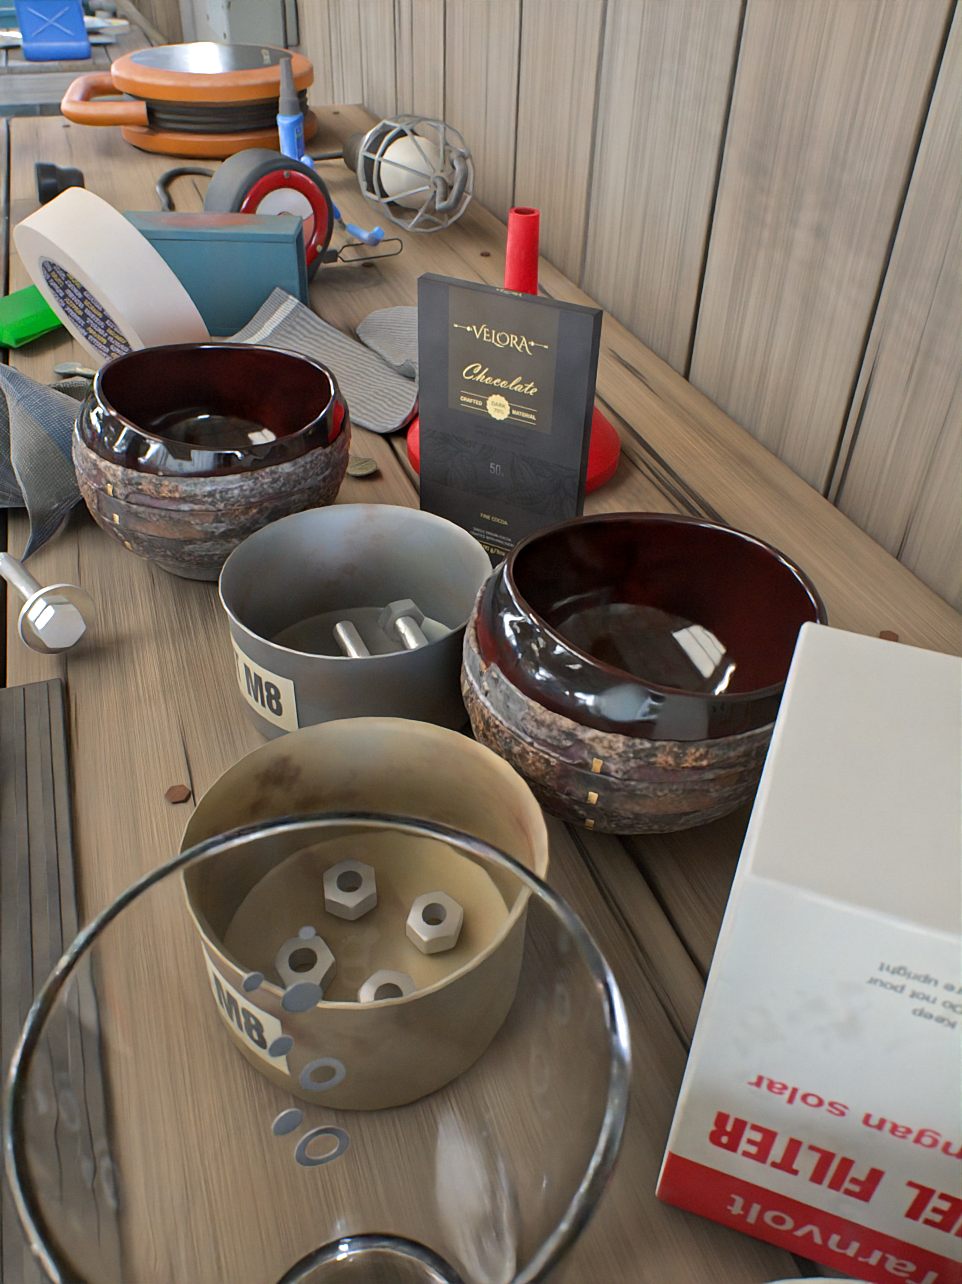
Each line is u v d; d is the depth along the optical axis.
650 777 0.312
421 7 1.058
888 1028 0.201
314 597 0.458
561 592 0.403
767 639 0.380
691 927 0.343
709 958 0.334
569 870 0.359
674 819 0.329
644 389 0.669
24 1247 0.257
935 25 0.443
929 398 0.487
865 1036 0.205
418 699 0.382
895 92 0.472
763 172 0.574
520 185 0.901
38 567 0.495
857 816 0.204
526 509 0.465
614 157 0.732
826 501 0.563
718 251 0.630
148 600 0.477
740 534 0.376
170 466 0.420
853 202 0.511
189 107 1.053
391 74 1.197
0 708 0.411
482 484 0.470
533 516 0.465
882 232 0.496
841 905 0.188
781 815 0.204
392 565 0.454
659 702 0.303
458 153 0.787
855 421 0.540
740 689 0.383
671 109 0.651
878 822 0.203
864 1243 0.247
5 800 0.373
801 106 0.534
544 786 0.332
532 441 0.444
